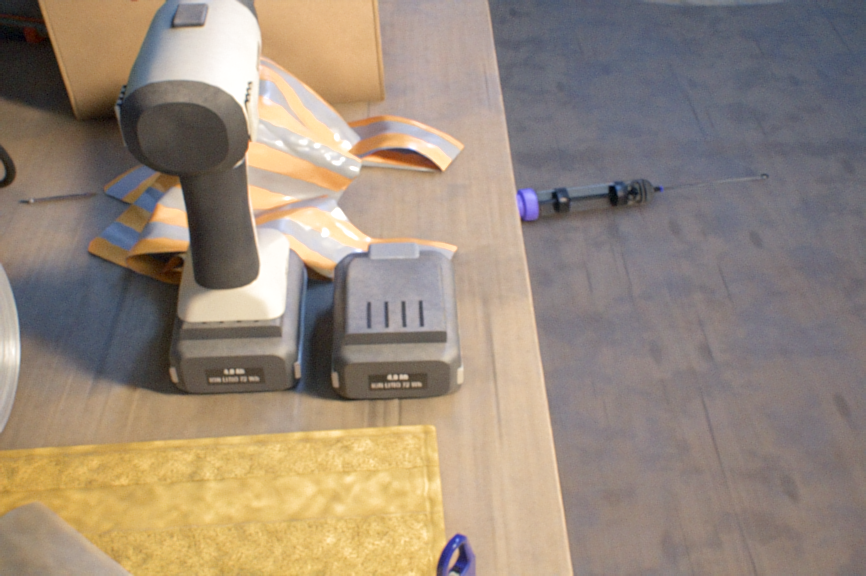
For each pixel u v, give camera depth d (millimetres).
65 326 755
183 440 660
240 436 661
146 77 535
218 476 637
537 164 2455
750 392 1867
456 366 668
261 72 830
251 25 609
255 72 582
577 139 2532
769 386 1877
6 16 1123
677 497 1694
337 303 701
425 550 590
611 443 1787
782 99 2642
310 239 789
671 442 1784
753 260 2153
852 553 1600
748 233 2223
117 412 688
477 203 855
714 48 2863
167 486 632
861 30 2913
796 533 1632
